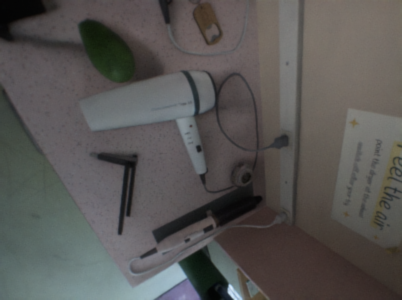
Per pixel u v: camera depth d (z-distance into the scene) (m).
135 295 1.604
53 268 1.172
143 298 1.664
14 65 0.271
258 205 0.715
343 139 0.416
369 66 0.330
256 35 0.472
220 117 0.498
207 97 0.378
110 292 1.460
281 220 0.625
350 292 0.473
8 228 0.978
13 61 0.269
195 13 0.374
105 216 0.425
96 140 0.365
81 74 0.319
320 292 0.479
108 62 0.290
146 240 0.505
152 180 0.457
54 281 1.201
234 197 0.626
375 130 0.362
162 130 0.429
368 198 0.425
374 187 0.405
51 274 1.177
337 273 0.513
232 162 0.574
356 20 0.317
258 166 0.642
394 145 0.348
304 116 0.467
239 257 0.575
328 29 0.354
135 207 0.456
